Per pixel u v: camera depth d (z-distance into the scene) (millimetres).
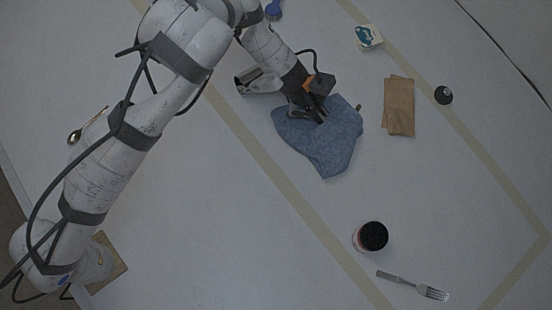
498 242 995
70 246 577
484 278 966
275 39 848
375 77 1098
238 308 907
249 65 1078
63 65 1039
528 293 961
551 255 995
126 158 545
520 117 1105
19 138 973
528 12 1003
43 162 961
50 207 932
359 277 947
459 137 1069
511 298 955
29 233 470
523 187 1044
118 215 943
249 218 967
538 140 1090
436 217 1002
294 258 949
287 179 1000
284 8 1137
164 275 914
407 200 1008
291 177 1002
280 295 922
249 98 1051
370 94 1082
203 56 505
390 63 1114
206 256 934
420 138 1058
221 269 929
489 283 963
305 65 1090
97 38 1069
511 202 1029
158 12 488
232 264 934
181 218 954
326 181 1006
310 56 1099
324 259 953
